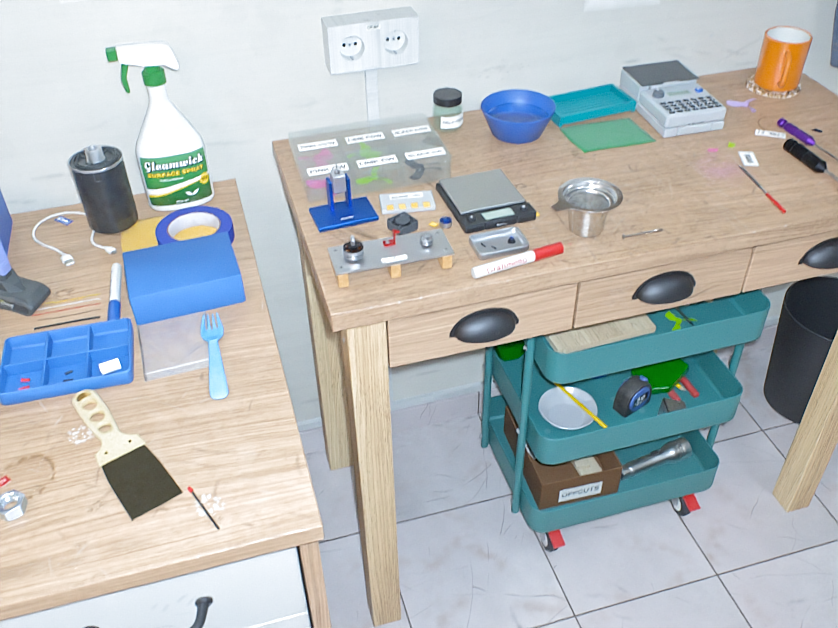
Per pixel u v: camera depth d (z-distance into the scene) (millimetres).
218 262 1186
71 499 938
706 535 1762
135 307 1139
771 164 1345
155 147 1305
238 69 1361
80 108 1328
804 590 1661
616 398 1604
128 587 878
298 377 1813
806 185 1296
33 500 937
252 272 1250
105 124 1355
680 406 1582
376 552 1465
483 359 1941
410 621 1625
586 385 1680
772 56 1491
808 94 1530
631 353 1396
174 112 1292
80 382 1053
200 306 1174
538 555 1732
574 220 1189
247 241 1311
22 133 1327
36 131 1331
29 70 1272
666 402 1586
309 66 1392
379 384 1212
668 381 1635
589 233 1193
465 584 1684
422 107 1497
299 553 1050
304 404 1868
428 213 1254
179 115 1301
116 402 1051
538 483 1671
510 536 1768
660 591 1665
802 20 1613
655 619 1620
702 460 1775
